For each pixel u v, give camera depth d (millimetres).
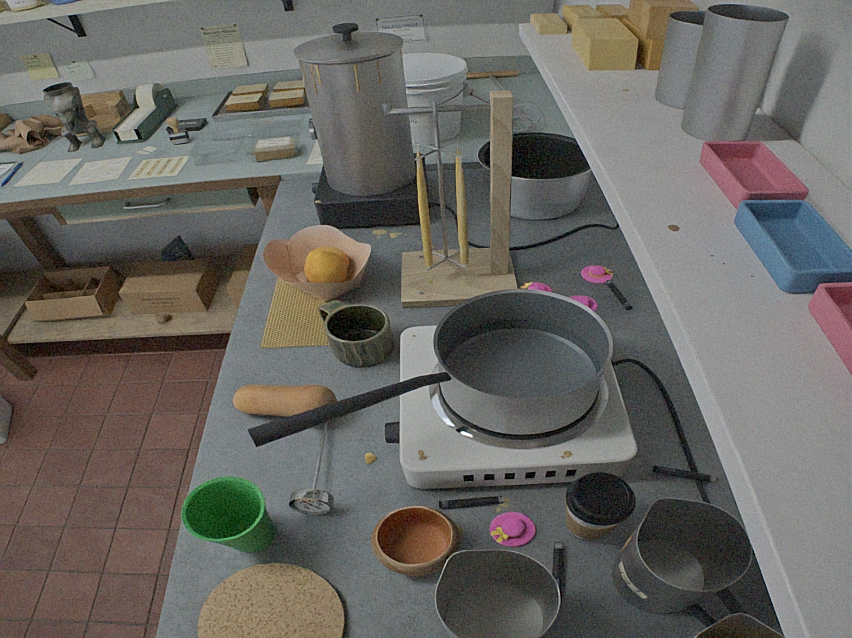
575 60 701
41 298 1956
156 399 1910
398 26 1536
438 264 925
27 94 1640
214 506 623
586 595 587
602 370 603
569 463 637
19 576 1451
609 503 562
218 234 2176
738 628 461
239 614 579
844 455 279
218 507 629
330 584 611
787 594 233
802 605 226
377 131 943
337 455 736
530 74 1641
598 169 507
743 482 277
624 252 1004
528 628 563
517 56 1609
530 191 1016
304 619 574
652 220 435
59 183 1331
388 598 597
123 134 1440
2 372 2035
